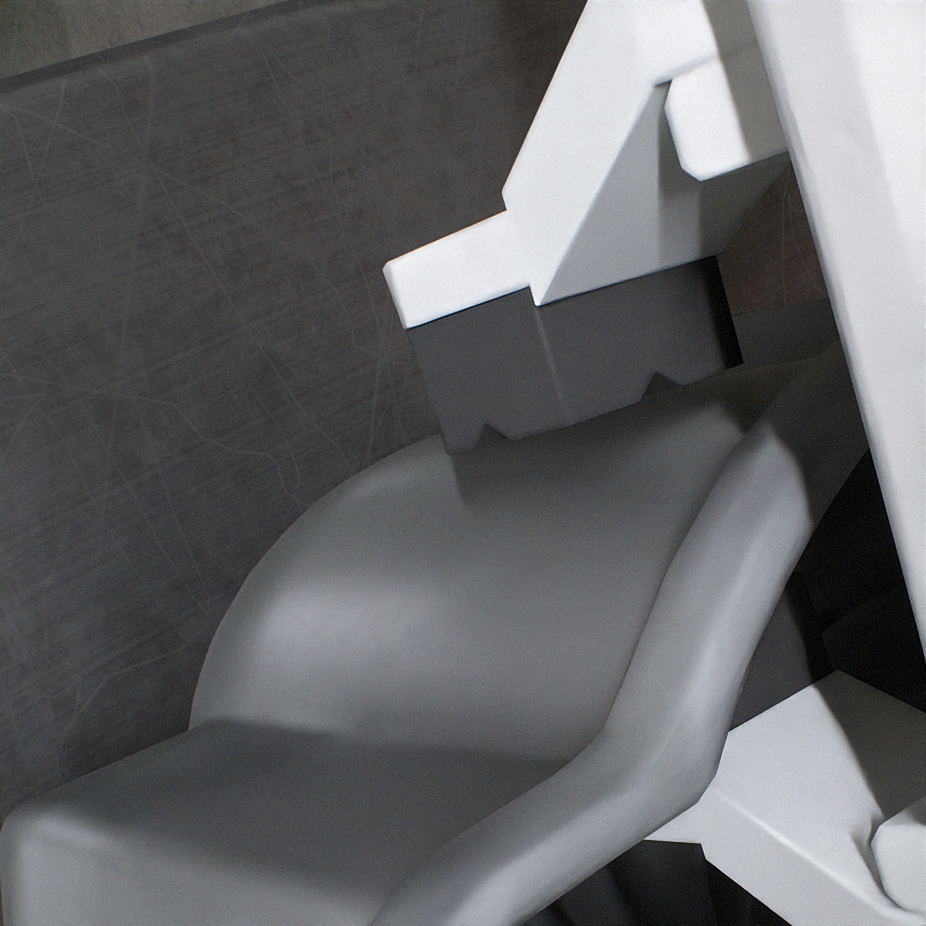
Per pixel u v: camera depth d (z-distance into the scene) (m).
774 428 0.102
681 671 0.095
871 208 0.070
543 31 0.211
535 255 0.100
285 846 0.104
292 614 0.138
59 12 1.034
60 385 0.166
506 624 0.115
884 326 0.073
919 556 0.077
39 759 0.171
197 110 0.173
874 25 0.066
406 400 0.203
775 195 0.255
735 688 0.097
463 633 0.119
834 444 0.100
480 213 0.208
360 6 0.189
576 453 0.126
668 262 0.109
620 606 0.107
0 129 0.156
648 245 0.104
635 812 0.091
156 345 0.174
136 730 0.179
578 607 0.110
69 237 0.164
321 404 0.193
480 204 0.208
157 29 1.092
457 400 0.112
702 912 0.233
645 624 0.099
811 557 0.241
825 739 0.113
